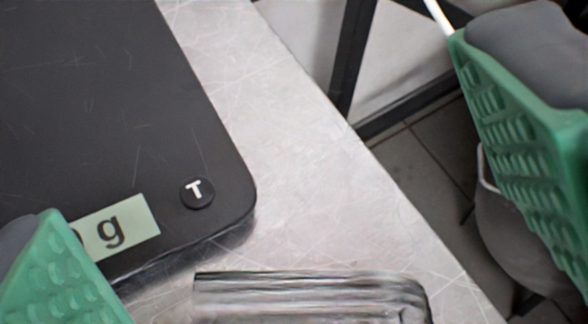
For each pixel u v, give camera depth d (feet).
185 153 1.232
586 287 0.241
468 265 4.252
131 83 1.289
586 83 0.209
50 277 0.294
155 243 1.152
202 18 1.444
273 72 1.397
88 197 1.180
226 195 1.201
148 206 1.181
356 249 1.239
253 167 1.297
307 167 1.306
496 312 1.207
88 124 1.243
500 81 0.241
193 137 1.248
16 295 0.268
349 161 1.318
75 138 1.228
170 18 1.437
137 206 1.178
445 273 1.232
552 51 0.237
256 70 1.396
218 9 1.458
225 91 1.367
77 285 0.312
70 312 0.298
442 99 4.789
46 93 1.265
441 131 4.672
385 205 1.283
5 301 0.260
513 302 4.167
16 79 1.273
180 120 1.261
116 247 1.142
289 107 1.362
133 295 1.170
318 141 1.333
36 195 1.174
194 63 1.391
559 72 0.222
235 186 1.211
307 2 2.905
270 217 1.254
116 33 1.337
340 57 3.017
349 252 1.235
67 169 1.200
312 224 1.254
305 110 1.362
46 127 1.233
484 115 0.278
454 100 4.802
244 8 1.464
